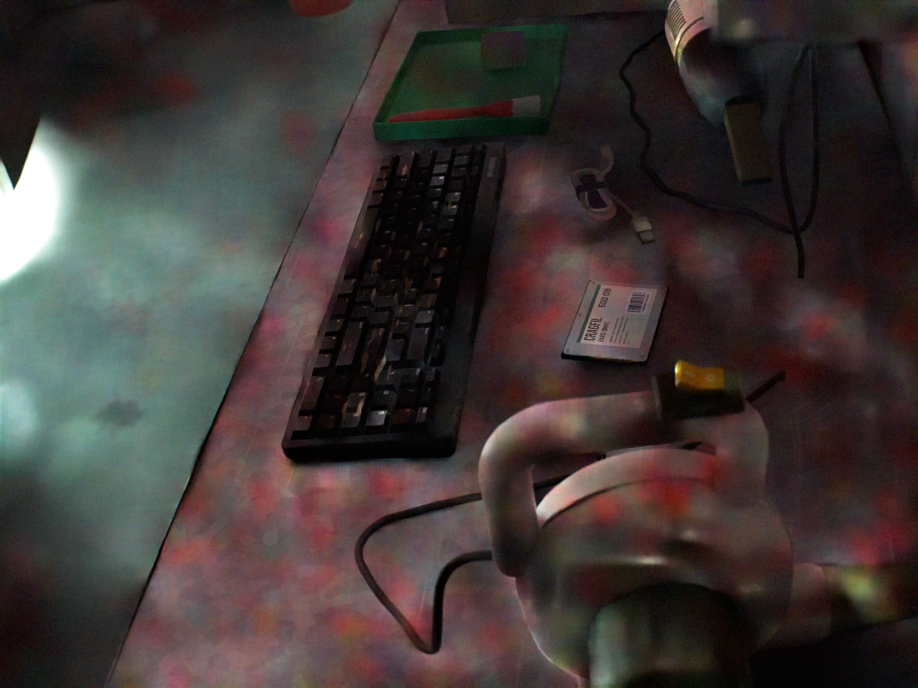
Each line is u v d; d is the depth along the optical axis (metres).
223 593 0.789
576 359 0.926
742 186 1.090
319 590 0.780
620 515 0.587
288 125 3.089
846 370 0.871
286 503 0.850
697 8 1.206
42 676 1.745
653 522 0.580
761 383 0.875
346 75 3.281
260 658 0.741
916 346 0.879
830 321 0.919
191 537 0.836
